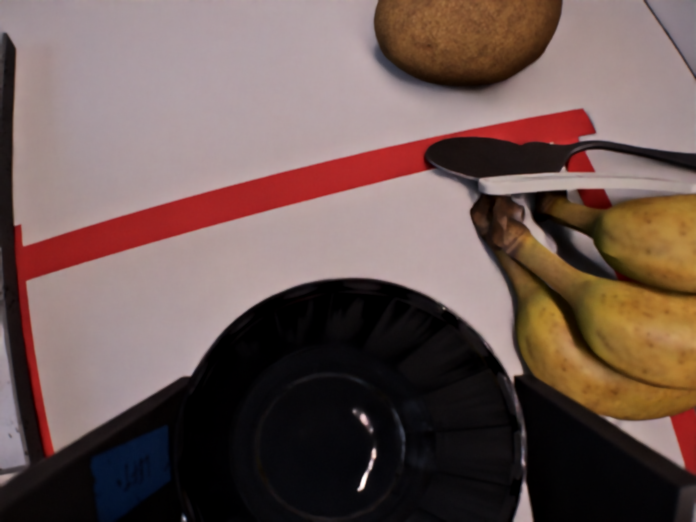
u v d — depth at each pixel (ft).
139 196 0.693
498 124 0.790
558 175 0.676
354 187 0.728
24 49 0.756
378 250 0.704
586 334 0.550
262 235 0.693
